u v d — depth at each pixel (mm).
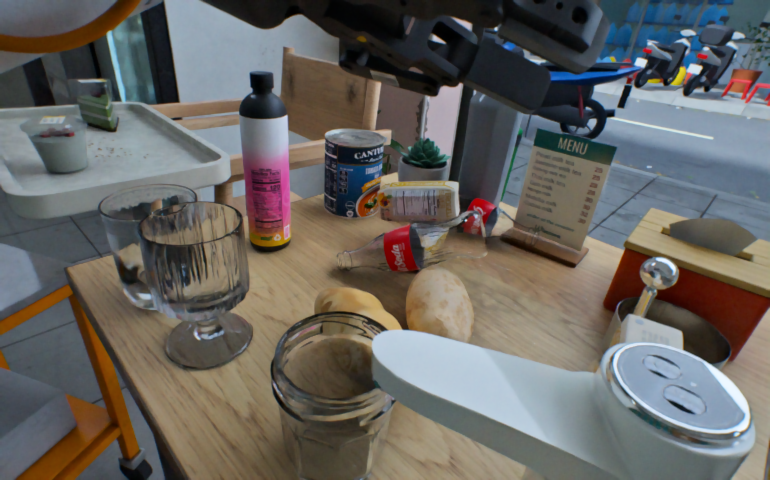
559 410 180
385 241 466
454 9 152
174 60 1097
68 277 459
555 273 538
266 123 454
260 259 516
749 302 386
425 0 147
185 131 740
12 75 2541
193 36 1107
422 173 657
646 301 328
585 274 541
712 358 387
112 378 824
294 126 1072
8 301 623
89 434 834
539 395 183
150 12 1021
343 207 622
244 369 362
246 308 433
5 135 710
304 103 1011
